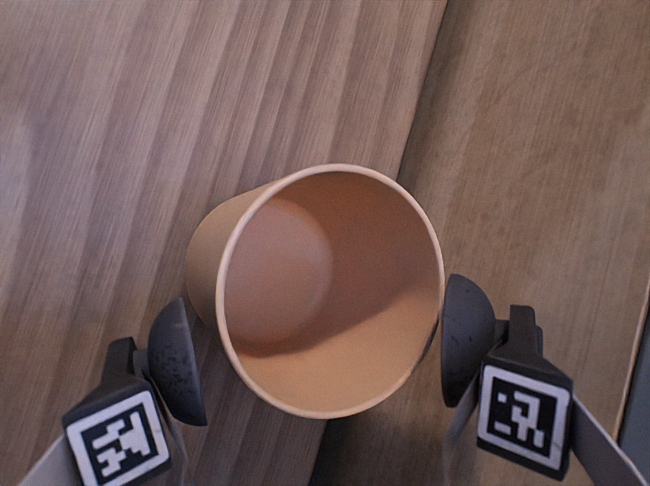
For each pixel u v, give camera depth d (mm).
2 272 171
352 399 150
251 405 217
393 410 213
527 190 182
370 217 178
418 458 191
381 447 213
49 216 177
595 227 152
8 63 169
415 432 197
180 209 198
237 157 208
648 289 132
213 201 204
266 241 212
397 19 242
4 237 171
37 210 175
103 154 184
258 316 212
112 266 188
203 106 201
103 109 184
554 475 96
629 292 136
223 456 212
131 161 189
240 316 208
